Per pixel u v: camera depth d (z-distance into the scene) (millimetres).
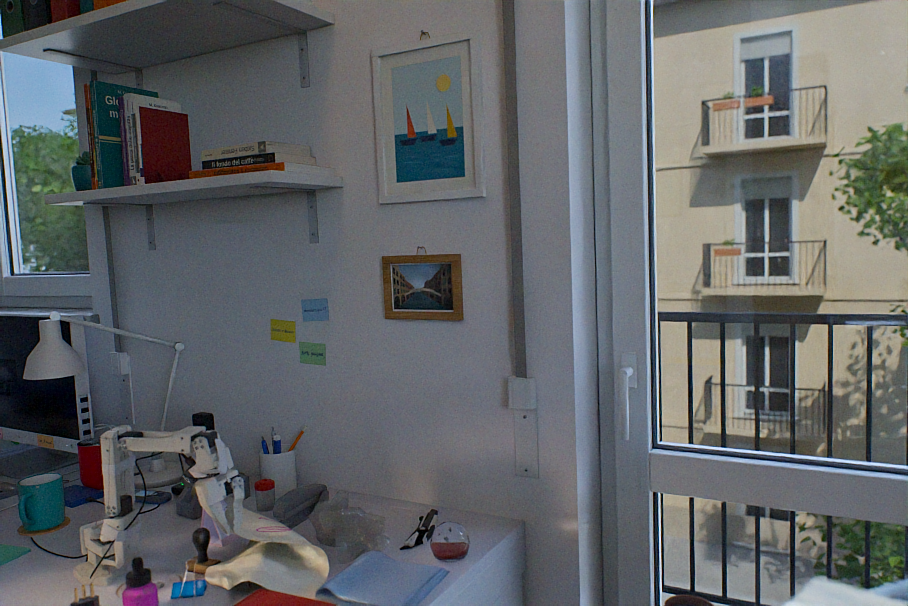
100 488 1698
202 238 1773
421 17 1418
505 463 1423
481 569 1251
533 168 1335
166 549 1344
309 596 1139
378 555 1235
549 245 1334
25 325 1833
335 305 1592
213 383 1804
